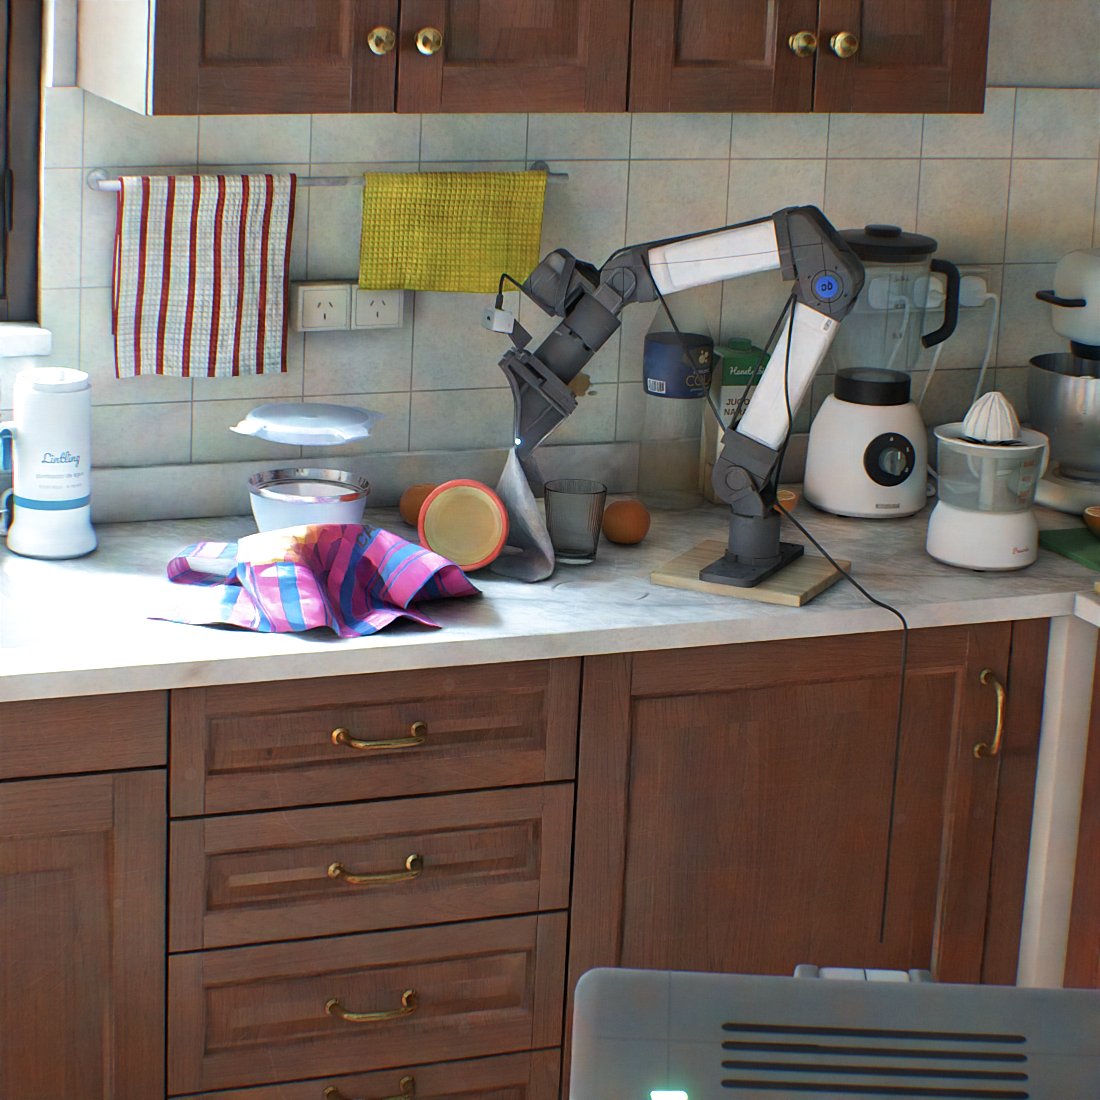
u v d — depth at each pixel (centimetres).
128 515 392.0
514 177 396.9
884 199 427.4
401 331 402.6
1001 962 396.6
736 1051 111.1
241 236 382.9
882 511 411.3
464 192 394.0
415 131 396.6
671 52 373.1
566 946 369.6
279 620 346.4
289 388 398.2
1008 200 435.8
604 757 364.2
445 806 357.1
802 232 364.5
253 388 396.1
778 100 380.6
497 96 365.3
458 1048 365.8
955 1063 111.0
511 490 378.5
